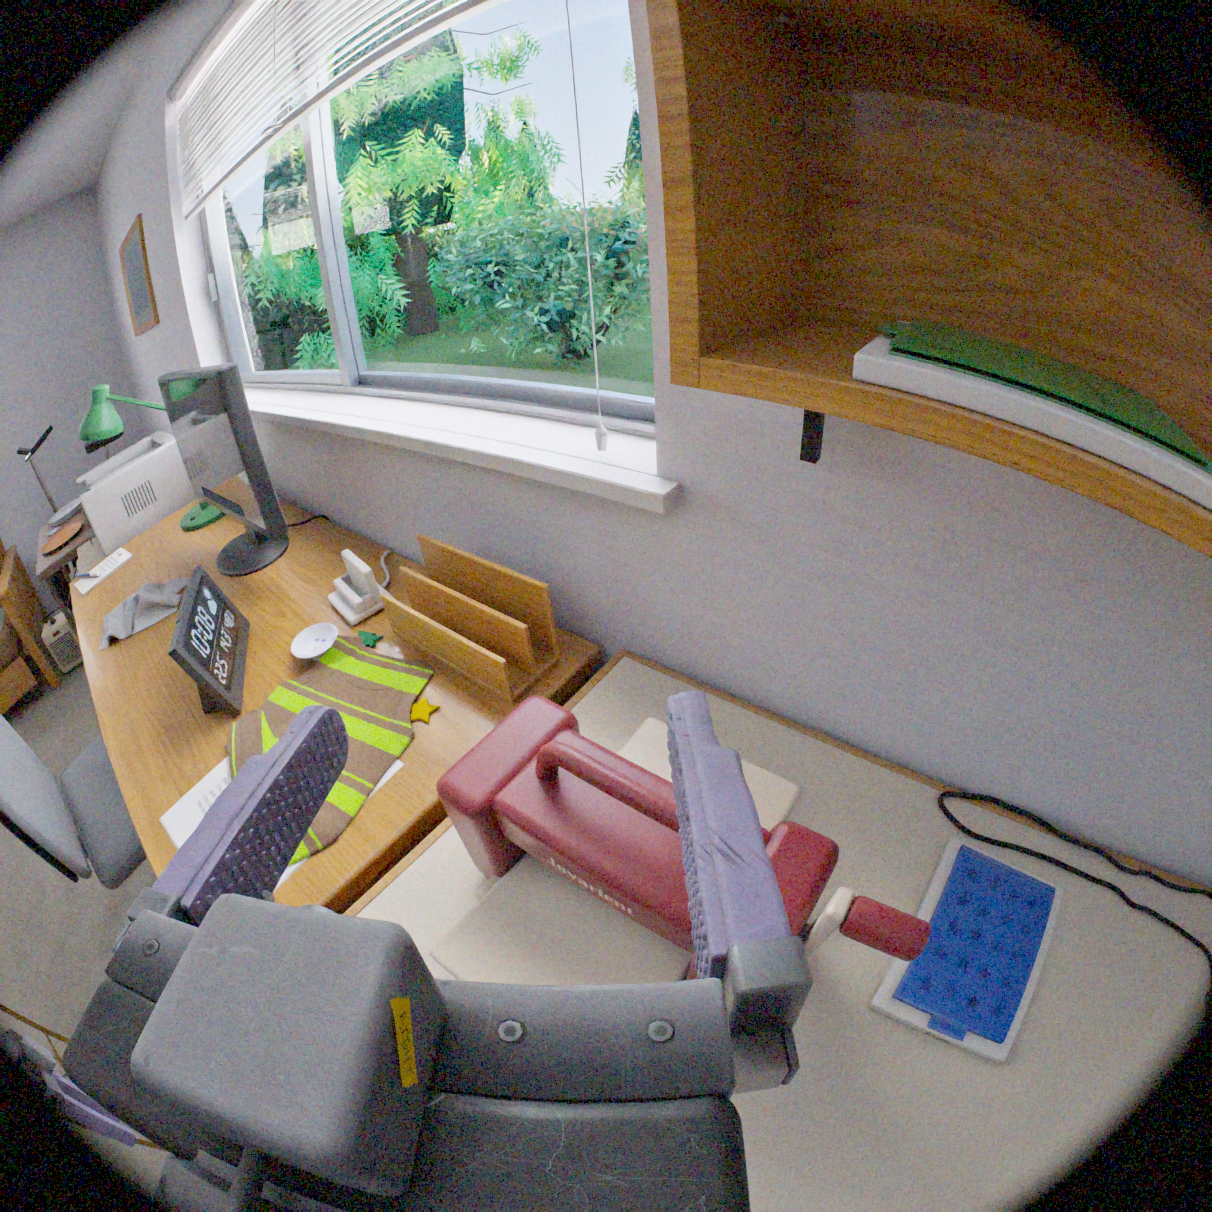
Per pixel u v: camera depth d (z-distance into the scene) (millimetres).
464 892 459
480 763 396
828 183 276
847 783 517
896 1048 297
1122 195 143
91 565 1169
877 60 192
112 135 1032
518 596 677
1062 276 211
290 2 398
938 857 431
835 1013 336
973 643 419
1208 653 248
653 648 694
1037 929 327
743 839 108
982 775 473
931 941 353
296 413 924
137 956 63
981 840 430
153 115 757
